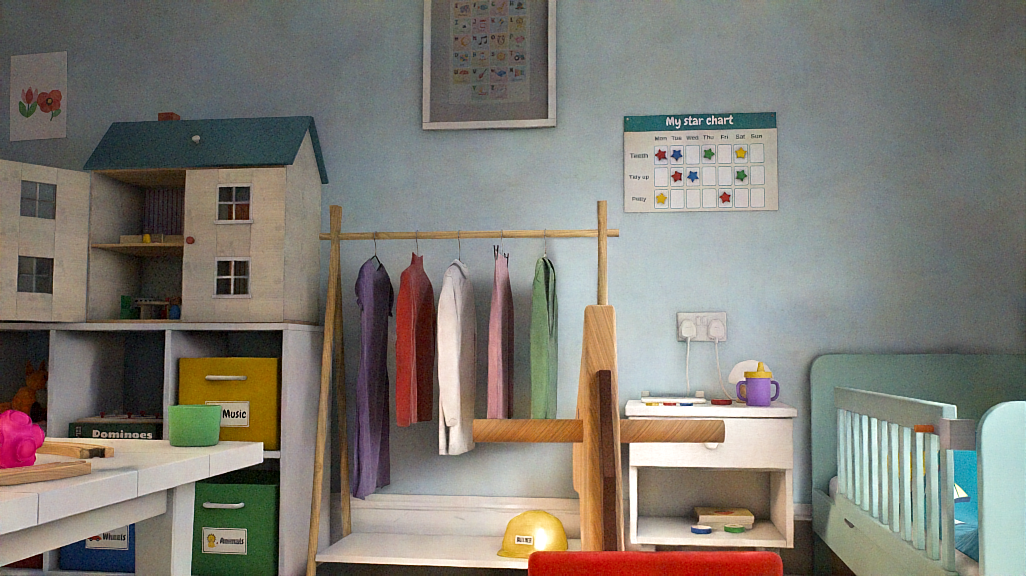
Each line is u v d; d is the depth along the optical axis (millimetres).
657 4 3004
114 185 2933
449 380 2622
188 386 2713
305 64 3145
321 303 3083
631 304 2953
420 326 2872
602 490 895
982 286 2820
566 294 2981
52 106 3254
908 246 2855
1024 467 1373
